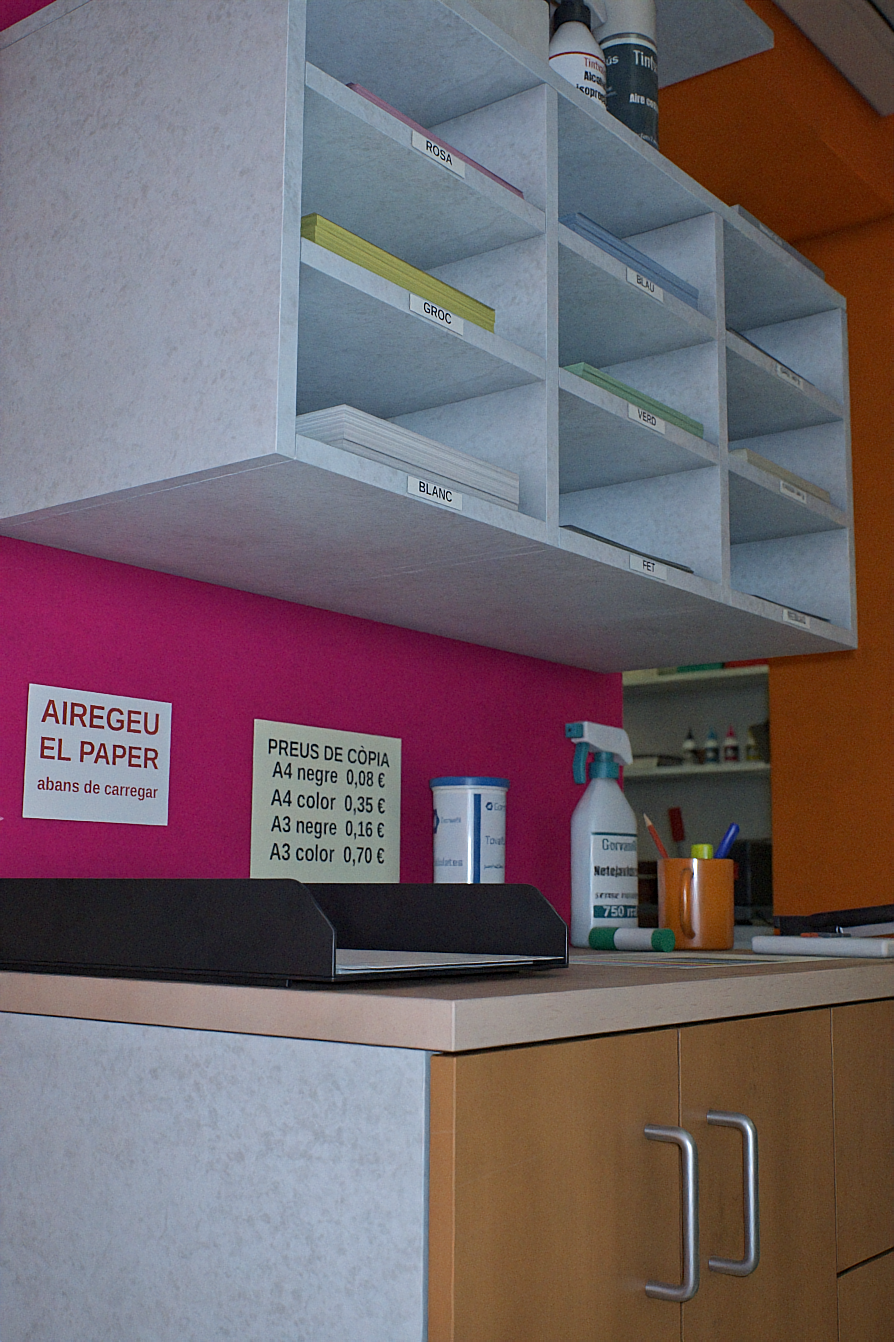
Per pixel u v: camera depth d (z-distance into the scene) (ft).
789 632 5.126
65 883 3.376
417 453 3.514
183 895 3.141
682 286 4.640
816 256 9.708
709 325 4.715
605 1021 3.032
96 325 3.519
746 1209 3.246
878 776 9.033
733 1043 3.455
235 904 3.047
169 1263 3.000
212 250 3.295
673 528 4.767
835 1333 3.760
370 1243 2.696
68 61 3.723
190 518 3.642
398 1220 2.664
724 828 16.603
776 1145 3.585
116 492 3.411
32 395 3.642
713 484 4.697
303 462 3.163
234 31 3.341
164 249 3.398
